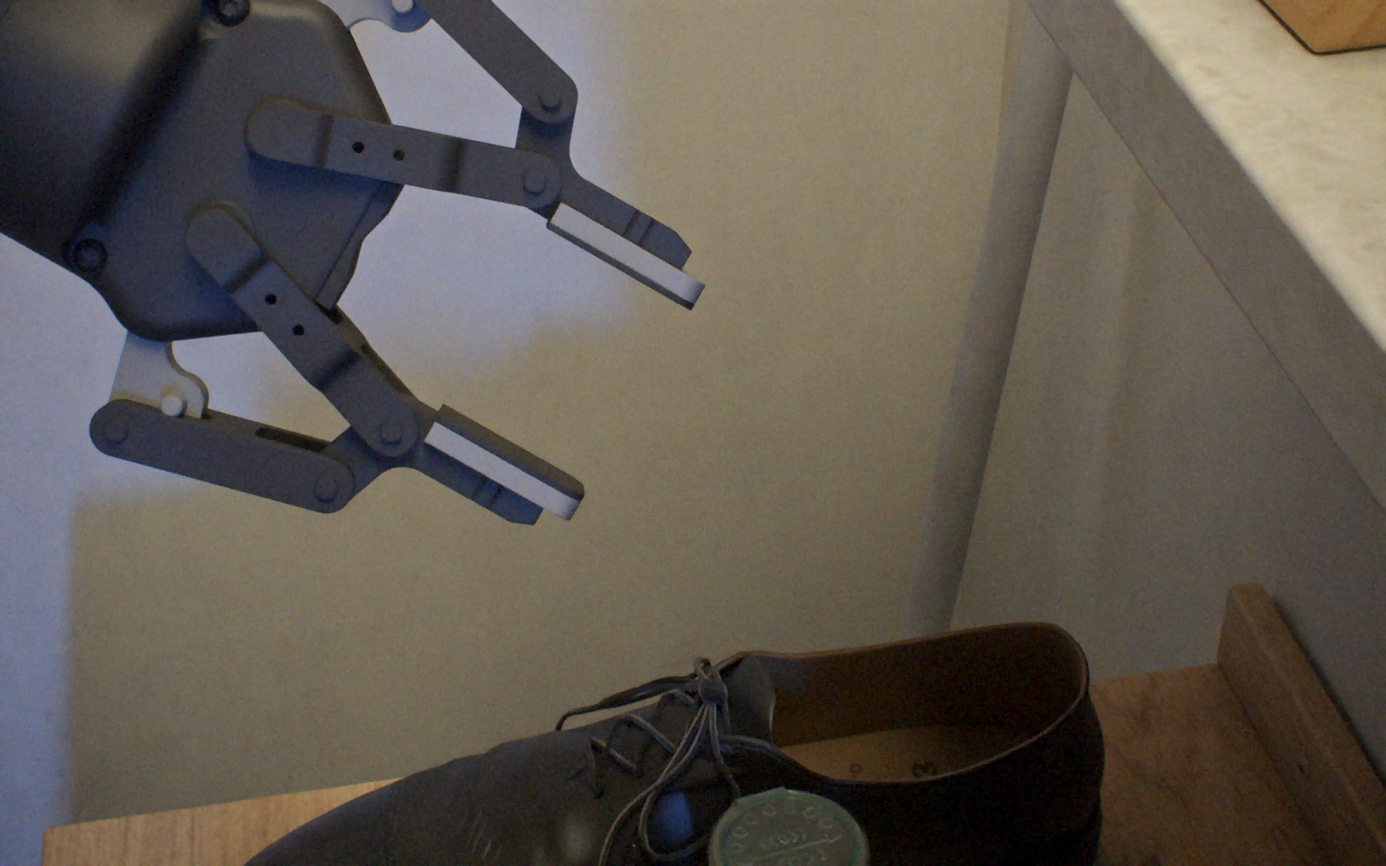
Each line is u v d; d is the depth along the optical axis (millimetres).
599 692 1321
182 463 493
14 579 1200
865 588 1314
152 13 469
